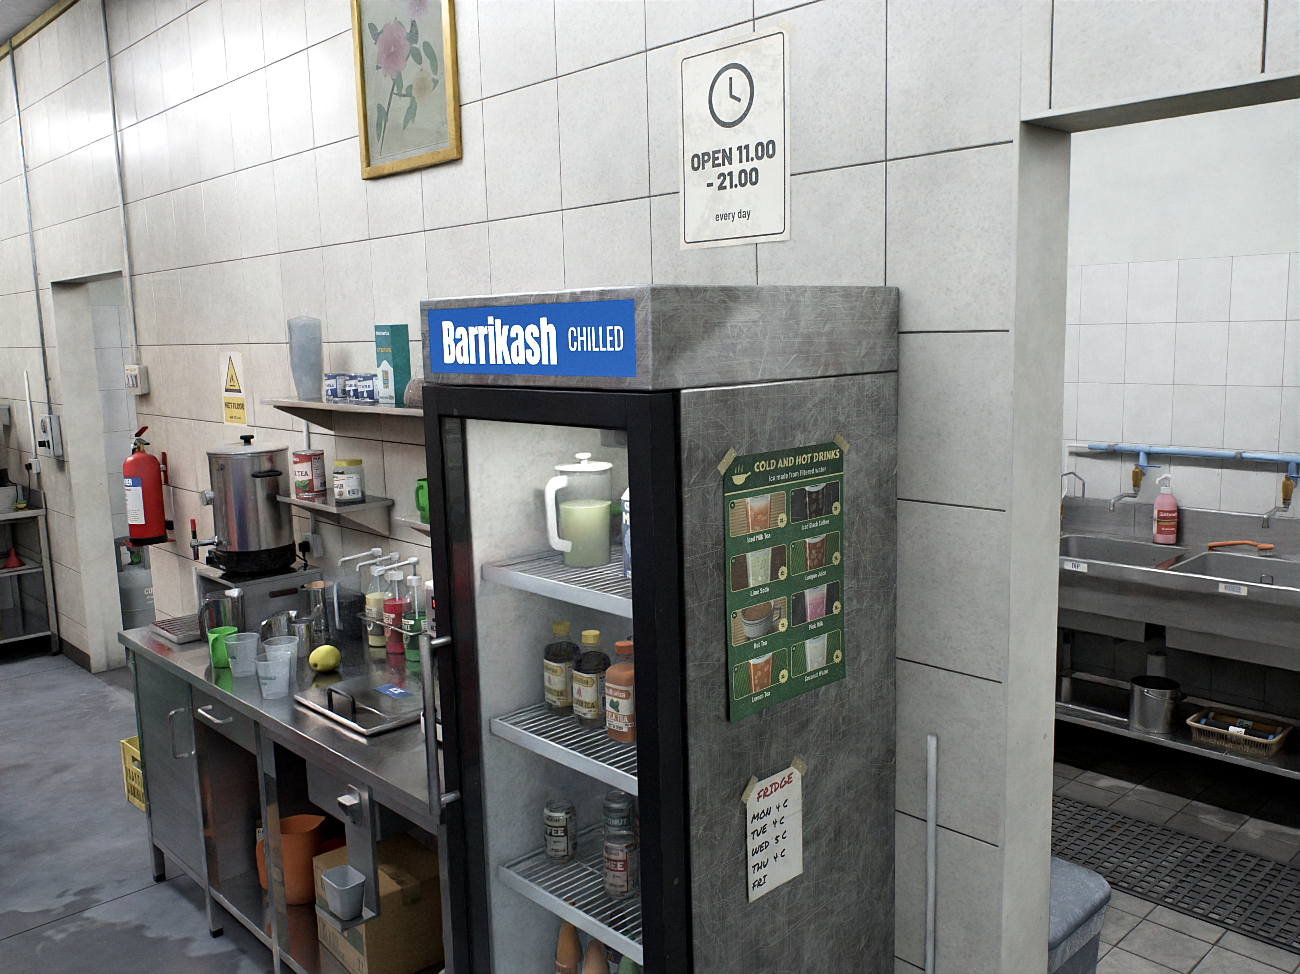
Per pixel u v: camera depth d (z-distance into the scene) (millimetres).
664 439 1551
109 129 4699
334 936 2833
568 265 2581
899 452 1971
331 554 3657
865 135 1943
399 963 2734
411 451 3203
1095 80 1638
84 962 3151
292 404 3231
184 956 3168
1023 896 1981
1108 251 4526
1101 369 4607
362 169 3168
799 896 1873
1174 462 4435
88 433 5772
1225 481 4302
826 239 2031
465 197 2851
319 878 2873
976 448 1857
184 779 3278
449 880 2189
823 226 2033
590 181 2489
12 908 3464
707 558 1636
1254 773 4225
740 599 1693
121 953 3193
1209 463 4337
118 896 3521
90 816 4119
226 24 3751
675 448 1585
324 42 3284
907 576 1991
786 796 1820
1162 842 3683
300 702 2776
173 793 3367
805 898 1886
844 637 1899
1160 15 1561
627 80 2363
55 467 5922
